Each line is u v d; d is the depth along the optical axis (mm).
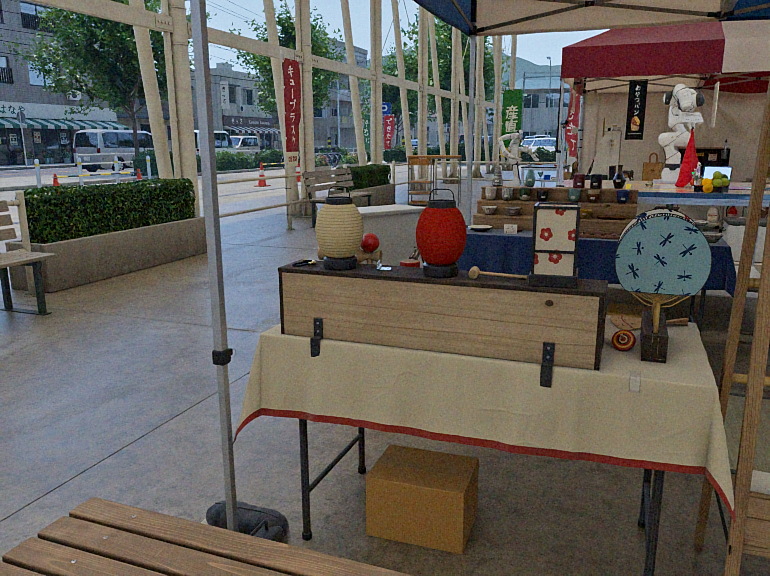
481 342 1651
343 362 1787
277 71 10477
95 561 1292
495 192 4196
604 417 1556
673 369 1569
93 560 1295
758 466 2487
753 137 8978
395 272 1746
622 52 6578
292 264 1840
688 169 4650
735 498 1532
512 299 1597
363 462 2441
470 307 1641
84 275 5709
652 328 1664
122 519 1436
